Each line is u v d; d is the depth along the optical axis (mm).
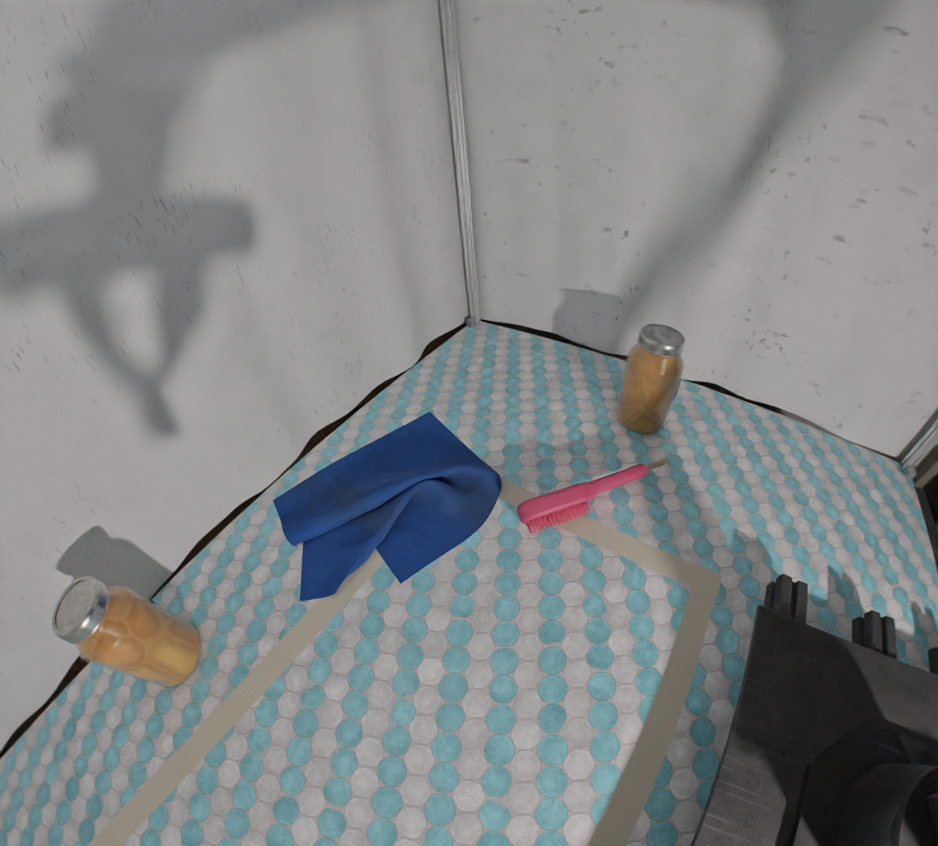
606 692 309
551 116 515
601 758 261
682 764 242
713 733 257
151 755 239
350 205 504
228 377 436
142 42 183
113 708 268
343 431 635
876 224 323
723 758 212
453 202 698
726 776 199
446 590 412
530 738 283
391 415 658
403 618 387
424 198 642
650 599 378
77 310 250
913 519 372
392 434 619
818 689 230
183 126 268
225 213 362
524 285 795
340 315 582
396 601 403
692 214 491
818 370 506
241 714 293
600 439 577
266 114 329
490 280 827
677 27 317
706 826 173
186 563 477
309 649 357
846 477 457
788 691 238
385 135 500
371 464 570
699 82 355
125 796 198
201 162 307
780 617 293
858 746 174
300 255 468
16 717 209
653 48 352
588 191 568
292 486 546
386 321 671
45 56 119
